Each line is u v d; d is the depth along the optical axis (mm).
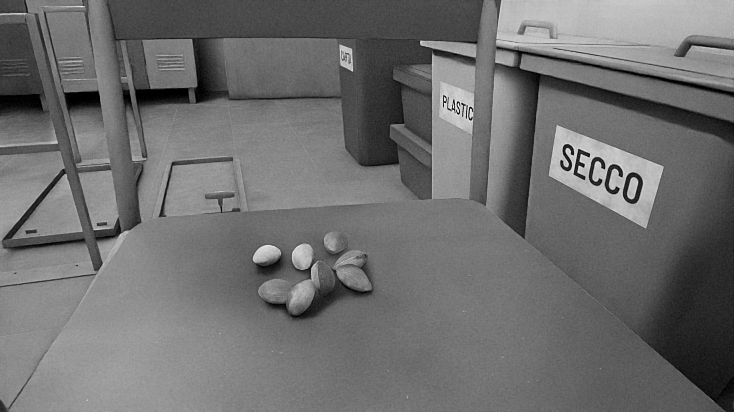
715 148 468
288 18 455
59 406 234
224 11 436
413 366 271
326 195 1625
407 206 484
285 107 2922
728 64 595
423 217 461
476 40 485
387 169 1894
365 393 251
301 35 466
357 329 301
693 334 607
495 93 852
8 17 849
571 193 698
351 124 1938
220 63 3318
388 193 1658
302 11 456
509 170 901
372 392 252
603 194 632
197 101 3031
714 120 462
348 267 339
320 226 436
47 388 245
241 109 2840
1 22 849
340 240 384
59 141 975
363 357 277
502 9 1453
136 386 249
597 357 281
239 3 437
